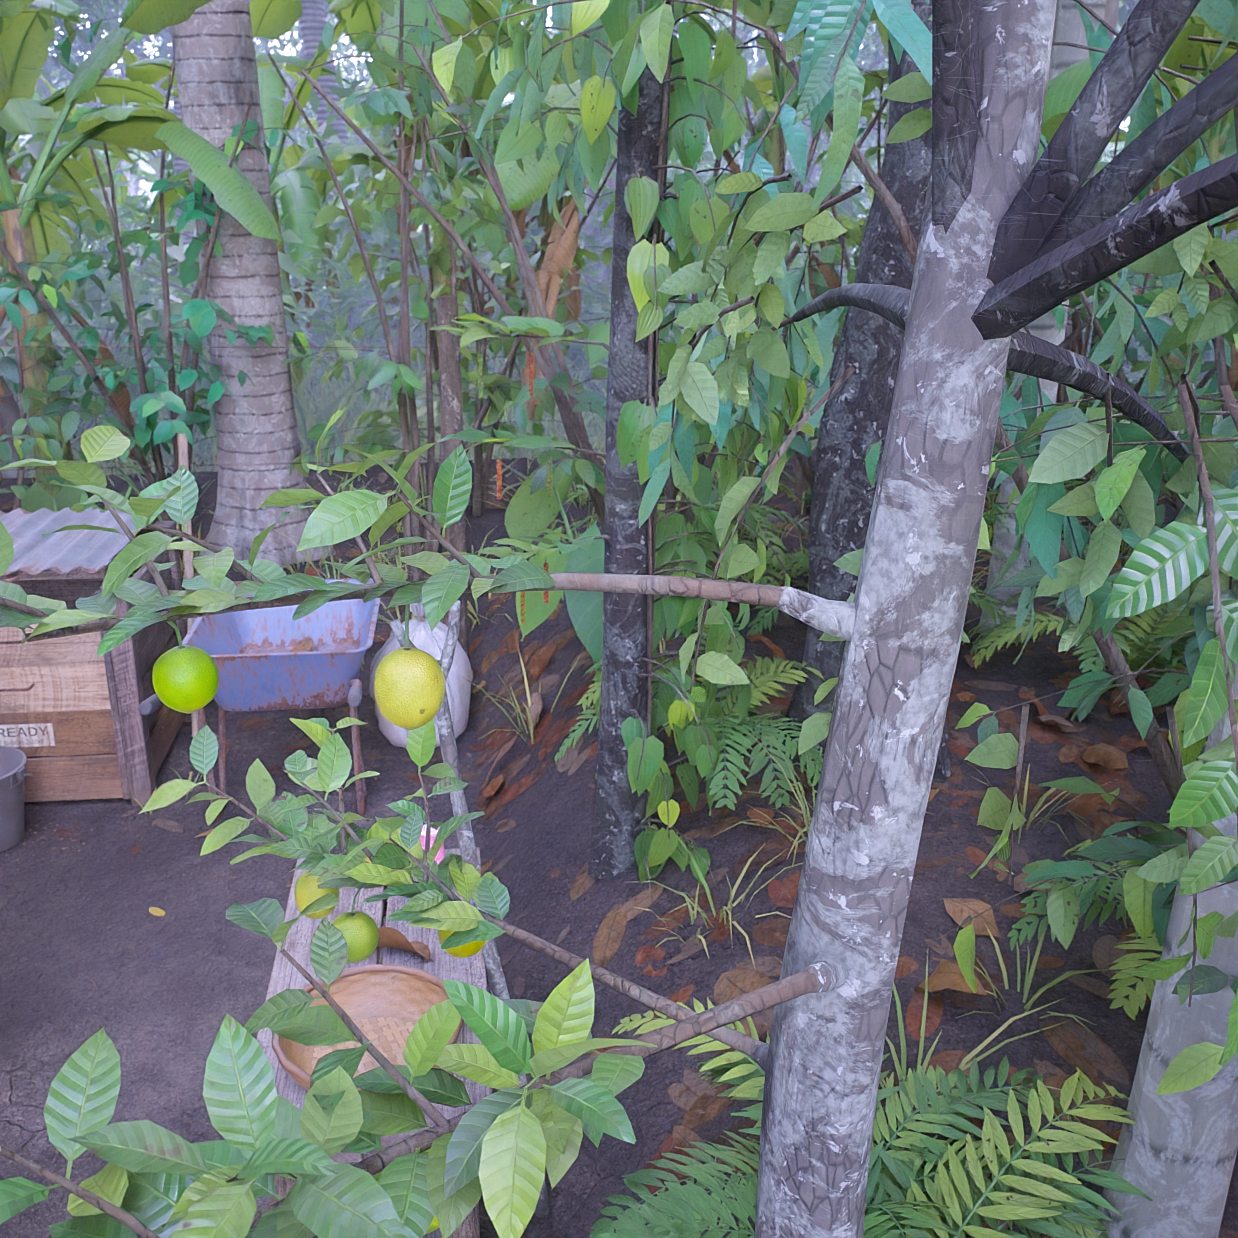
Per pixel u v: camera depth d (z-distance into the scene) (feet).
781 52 4.755
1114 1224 5.211
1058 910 5.673
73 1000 8.443
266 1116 1.730
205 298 14.891
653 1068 7.095
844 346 8.914
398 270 16.793
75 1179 6.877
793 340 8.413
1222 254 3.990
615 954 8.229
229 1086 1.736
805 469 10.625
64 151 14.333
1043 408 5.910
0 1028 8.131
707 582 2.754
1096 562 3.325
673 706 7.953
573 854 9.457
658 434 4.345
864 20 3.516
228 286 14.637
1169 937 4.837
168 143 12.703
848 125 3.363
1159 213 1.959
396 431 15.092
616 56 4.877
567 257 13.876
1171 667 10.882
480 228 23.281
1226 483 3.496
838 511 9.105
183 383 14.194
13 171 27.859
